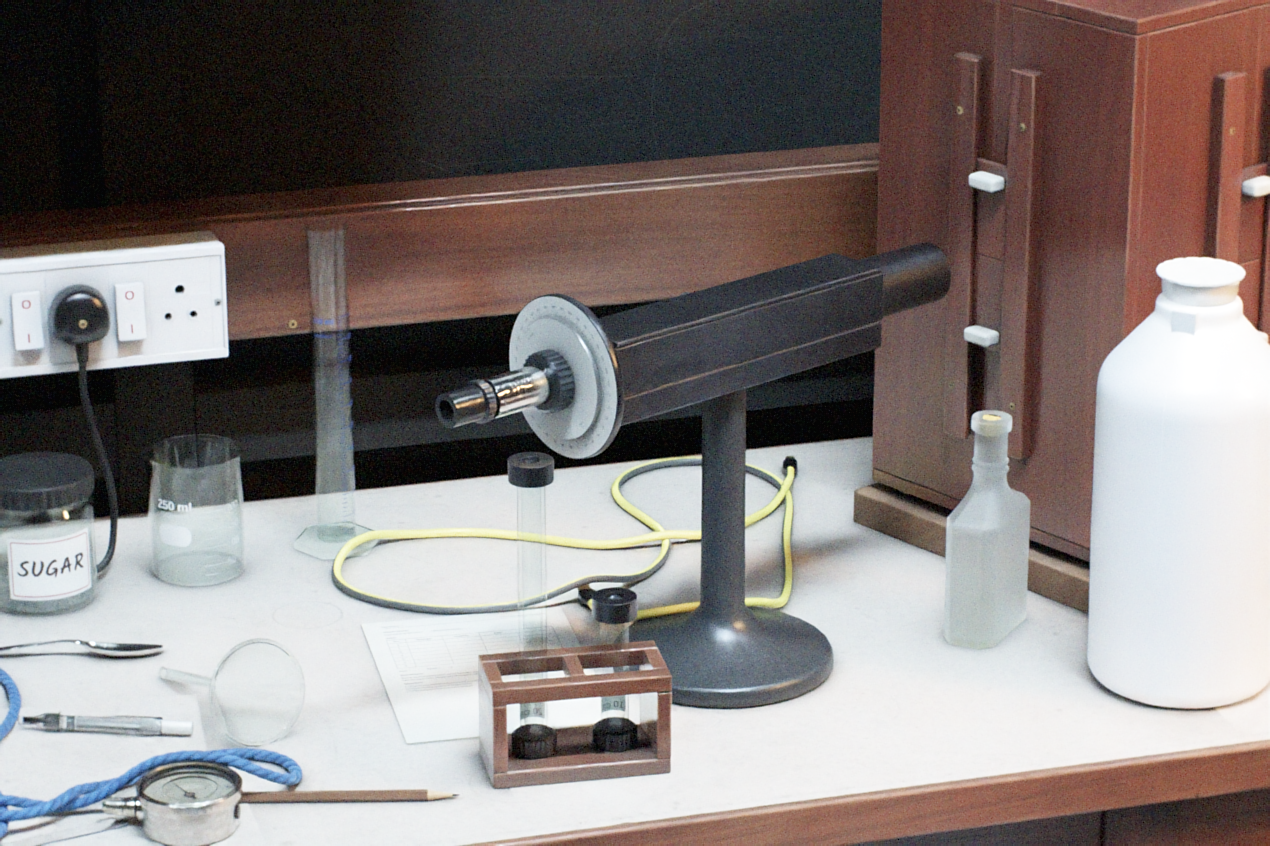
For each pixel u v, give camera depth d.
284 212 2.880
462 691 2.651
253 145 2.937
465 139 2.985
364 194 2.920
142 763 2.460
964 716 2.616
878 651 2.721
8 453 2.936
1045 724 2.603
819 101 3.061
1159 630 2.601
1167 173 2.691
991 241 2.775
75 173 2.904
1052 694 2.650
